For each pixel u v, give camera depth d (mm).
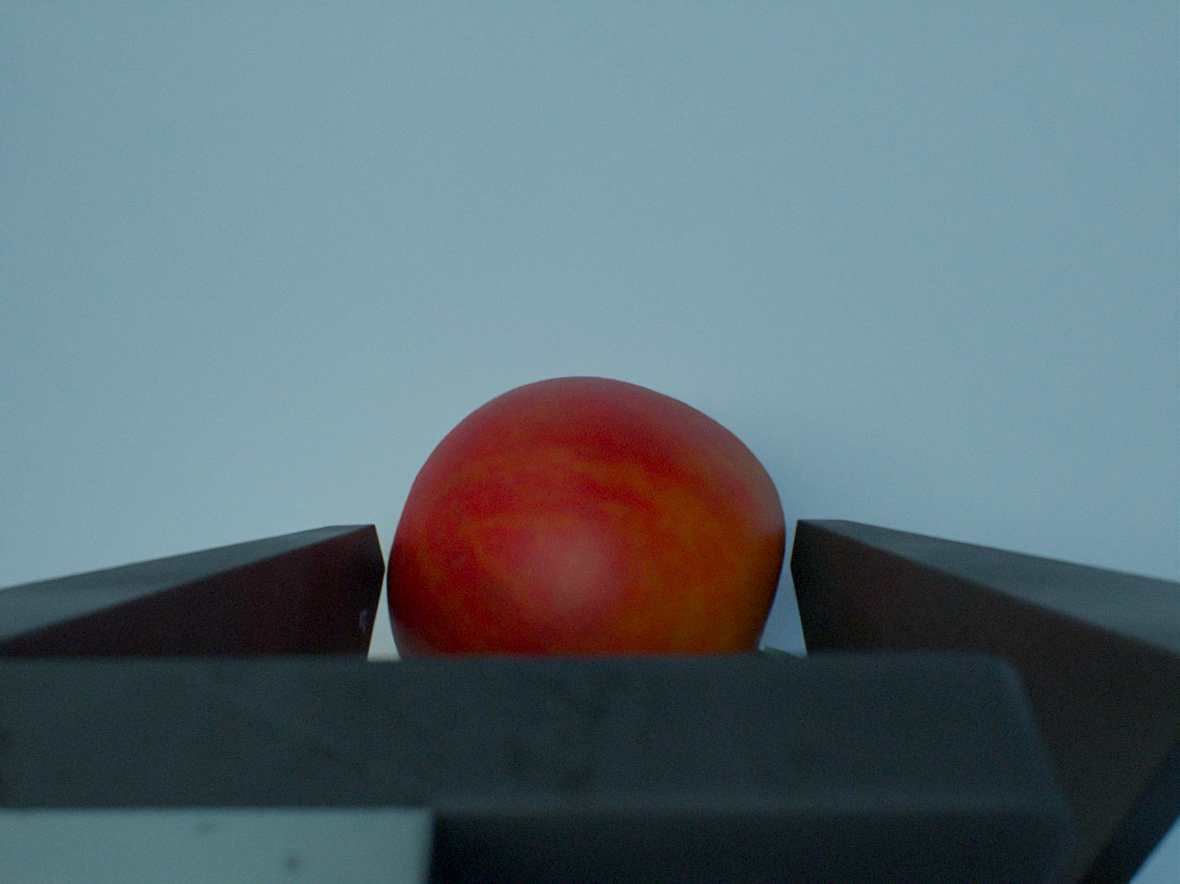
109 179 207
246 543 115
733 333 184
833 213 186
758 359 183
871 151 187
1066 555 170
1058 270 179
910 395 178
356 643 131
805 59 192
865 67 190
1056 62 185
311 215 200
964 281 181
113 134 209
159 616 74
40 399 200
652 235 190
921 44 189
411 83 202
